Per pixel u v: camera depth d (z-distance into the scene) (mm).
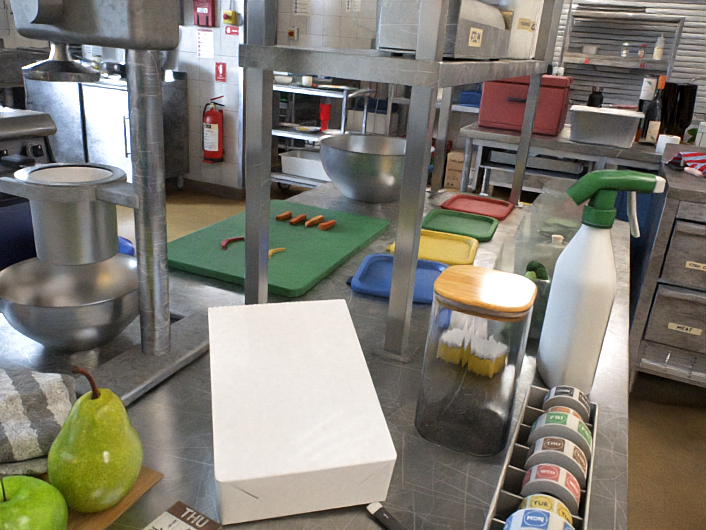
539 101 2953
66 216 661
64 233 667
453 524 511
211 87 4550
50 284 800
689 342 2190
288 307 642
